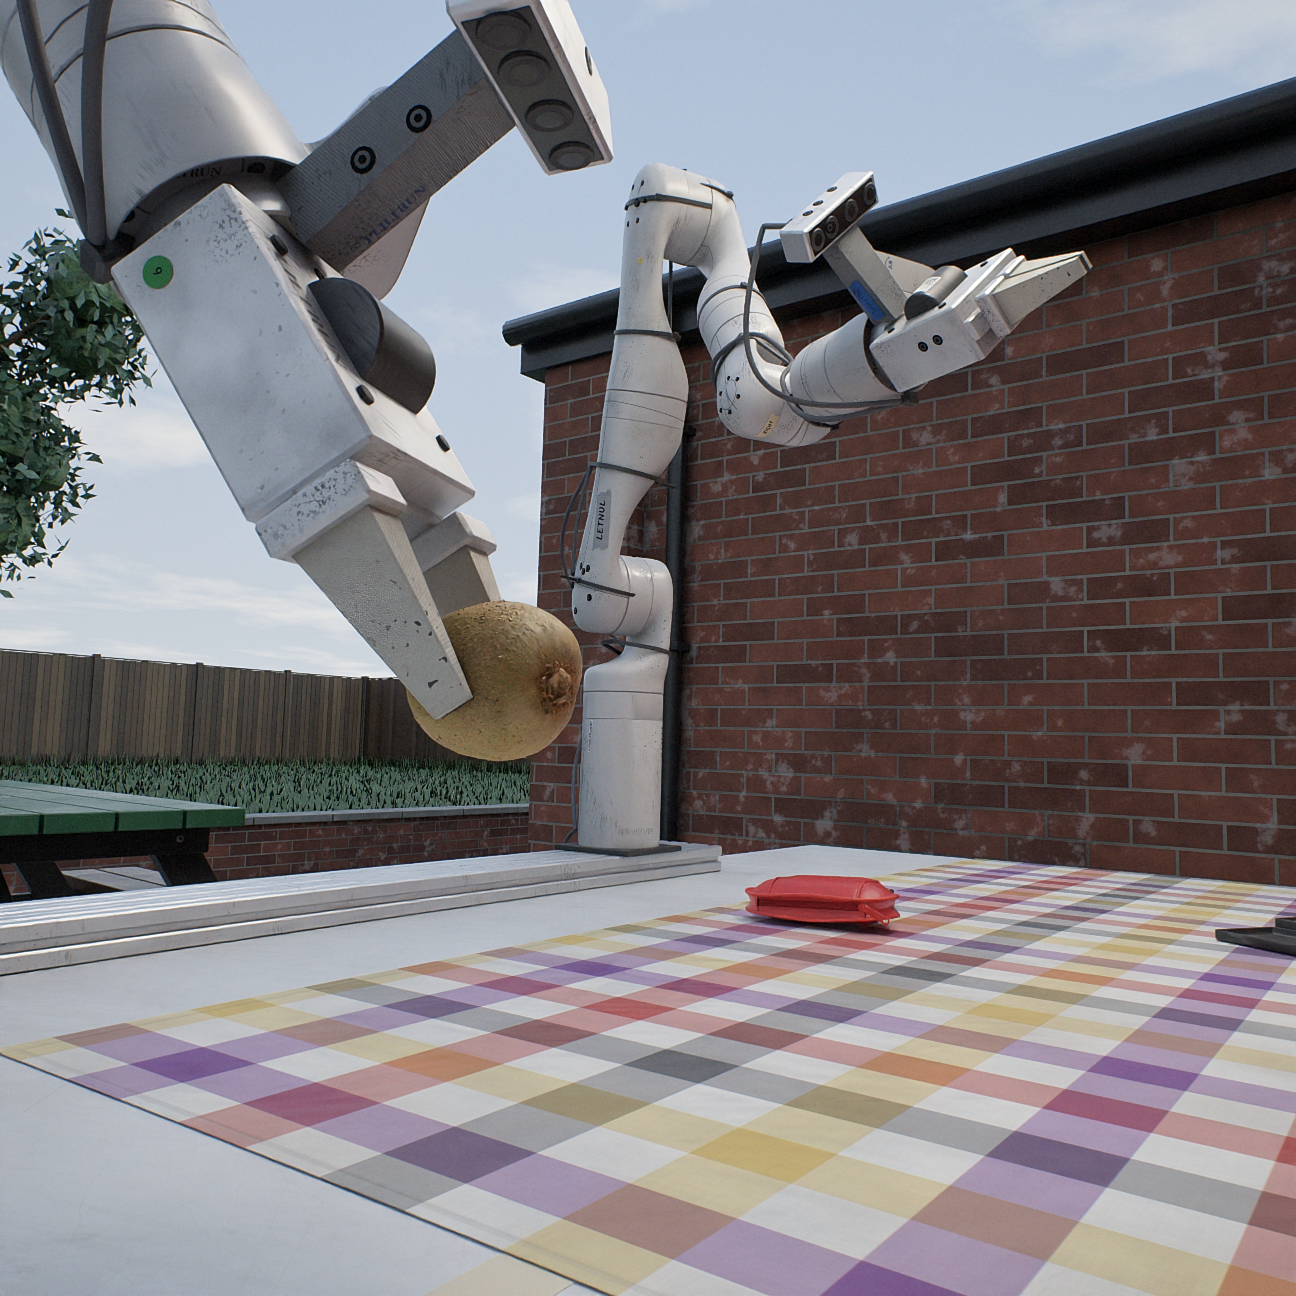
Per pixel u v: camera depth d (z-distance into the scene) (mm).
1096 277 3179
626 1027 571
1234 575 2891
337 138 334
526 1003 618
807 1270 312
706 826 3831
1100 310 3163
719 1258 318
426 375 349
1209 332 2983
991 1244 333
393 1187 361
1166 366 3041
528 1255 316
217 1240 324
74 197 321
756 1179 376
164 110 321
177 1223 335
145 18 333
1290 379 2856
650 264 1154
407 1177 370
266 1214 342
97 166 302
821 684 3603
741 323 1035
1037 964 783
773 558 3760
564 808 4110
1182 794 2920
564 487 4257
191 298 309
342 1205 350
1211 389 2966
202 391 307
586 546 1224
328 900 854
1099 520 3111
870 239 3416
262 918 813
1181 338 3024
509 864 1055
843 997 656
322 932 833
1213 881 1379
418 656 296
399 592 293
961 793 3283
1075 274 716
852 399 894
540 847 4167
